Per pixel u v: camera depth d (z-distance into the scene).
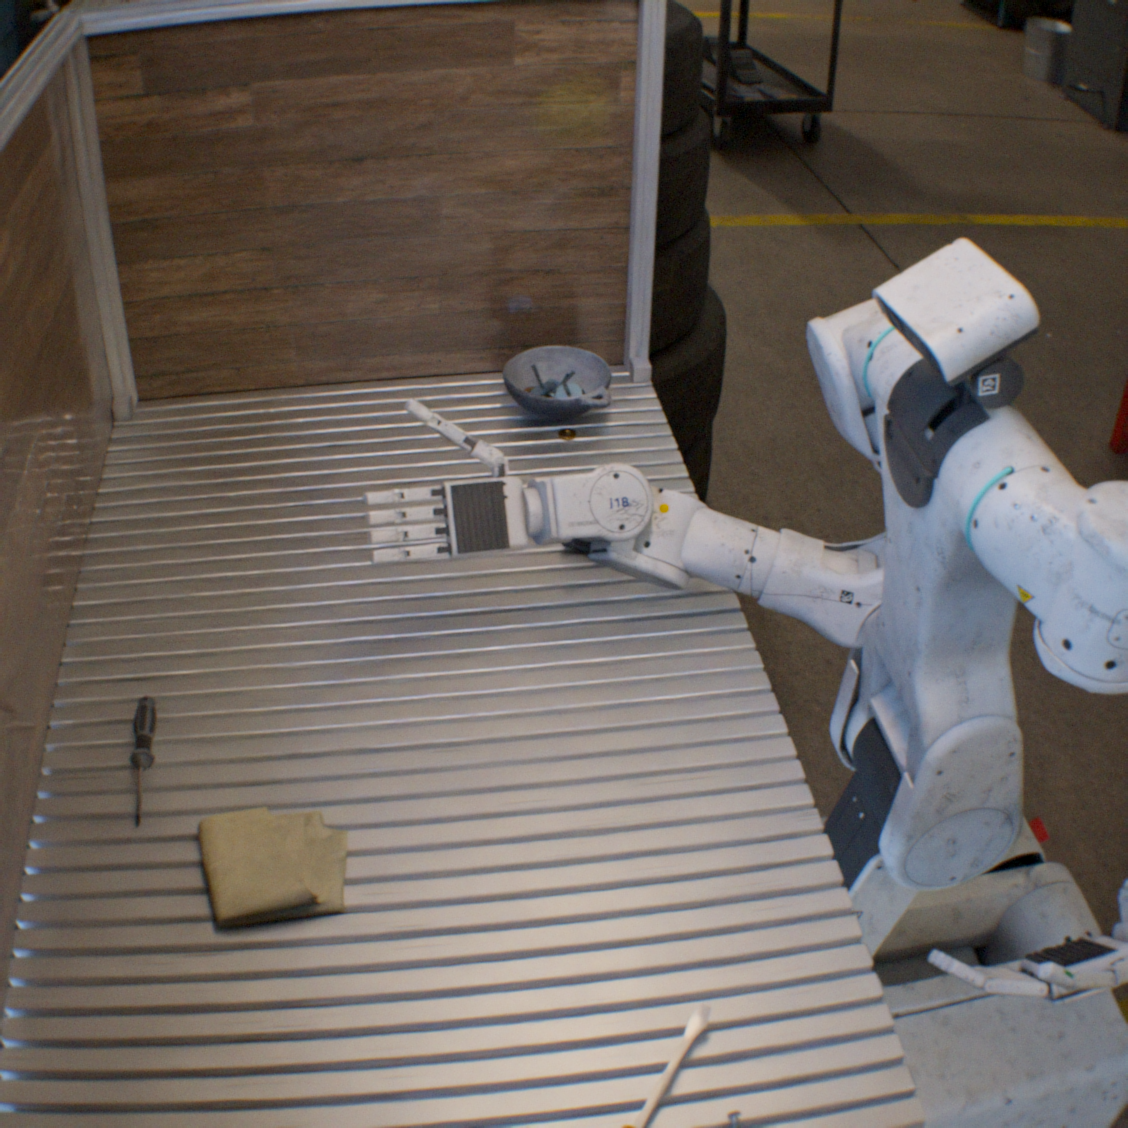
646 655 1.444
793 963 1.117
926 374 1.104
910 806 1.253
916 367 1.117
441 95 1.656
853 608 1.371
